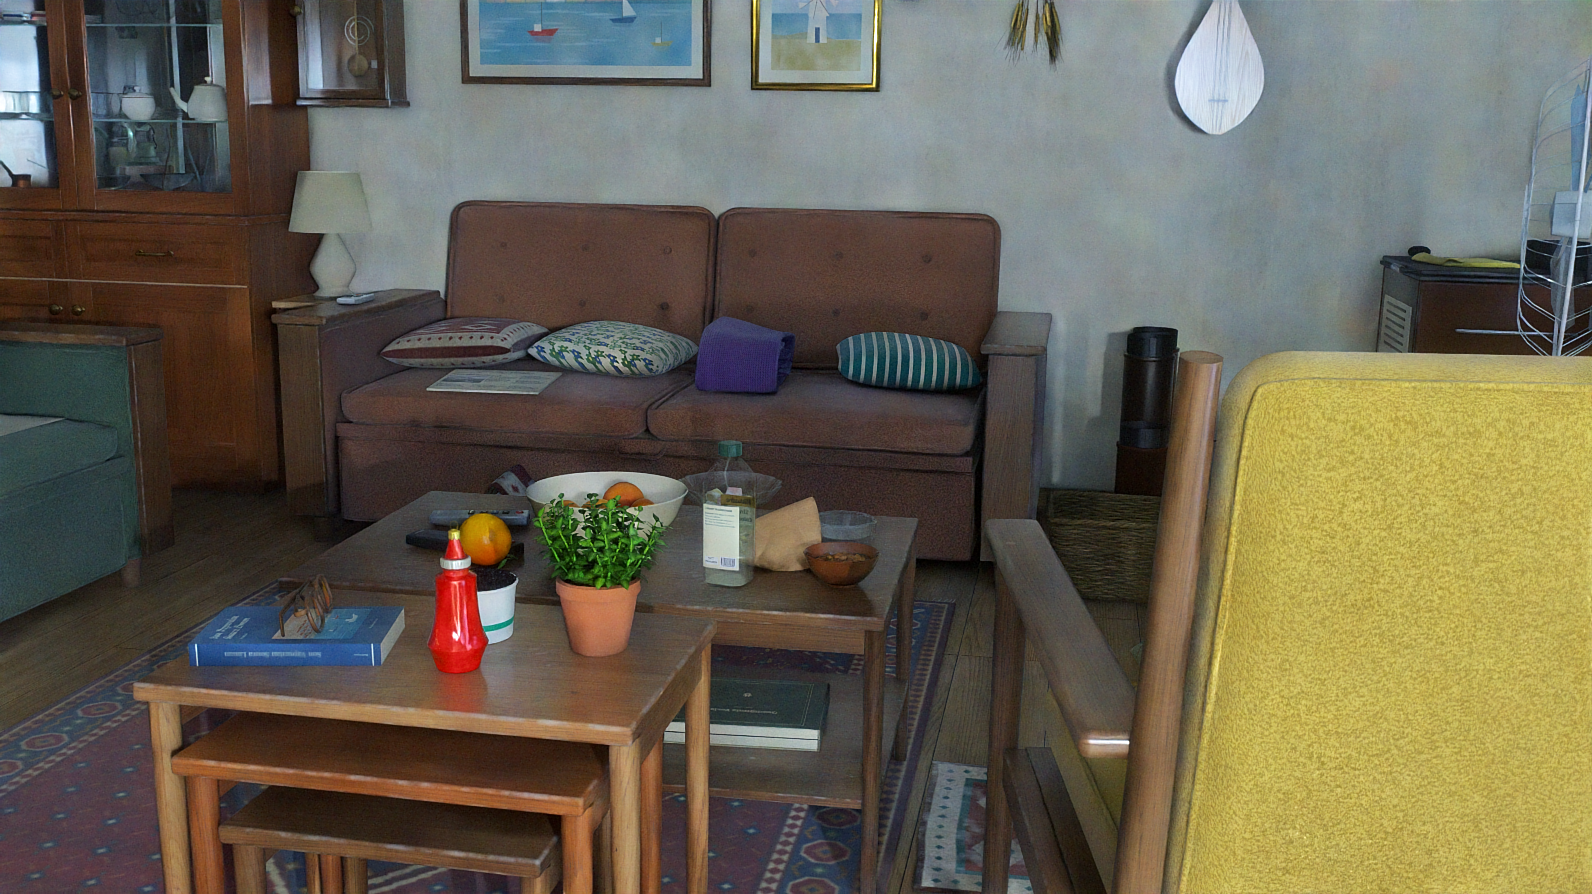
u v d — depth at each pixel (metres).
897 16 4.196
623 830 1.431
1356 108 4.022
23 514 3.080
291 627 1.583
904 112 4.244
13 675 2.948
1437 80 3.971
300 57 4.404
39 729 2.669
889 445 3.550
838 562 2.103
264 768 1.461
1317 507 1.081
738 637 2.073
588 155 4.438
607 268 4.335
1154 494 3.871
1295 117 4.055
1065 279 4.253
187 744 2.616
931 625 3.333
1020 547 1.744
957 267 4.158
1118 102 4.132
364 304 4.014
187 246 4.281
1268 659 1.131
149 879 2.144
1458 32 3.938
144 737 2.643
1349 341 4.143
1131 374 3.988
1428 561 1.096
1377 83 4.000
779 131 4.320
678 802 2.425
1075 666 1.351
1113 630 3.343
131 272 4.323
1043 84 4.159
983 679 3.025
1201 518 1.110
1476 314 3.429
